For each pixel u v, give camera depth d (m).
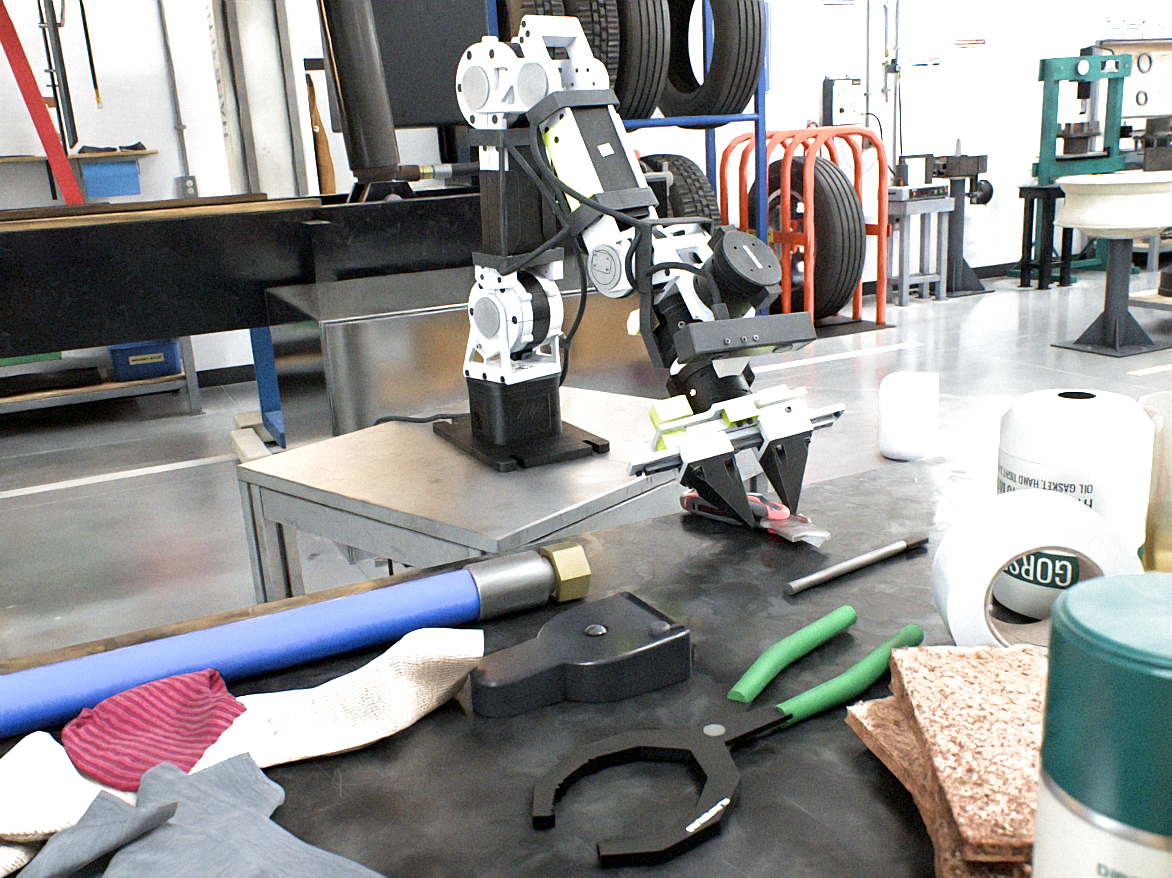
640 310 0.985
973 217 8.319
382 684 0.622
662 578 0.832
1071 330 6.313
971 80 8.020
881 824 0.526
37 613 3.168
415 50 3.182
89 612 3.153
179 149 5.860
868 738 0.575
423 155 6.426
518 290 1.118
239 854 0.517
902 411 4.005
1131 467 0.685
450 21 3.207
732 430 0.933
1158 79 8.756
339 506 1.064
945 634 0.715
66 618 3.120
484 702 0.644
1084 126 7.862
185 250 2.509
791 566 0.840
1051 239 7.954
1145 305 6.062
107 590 3.309
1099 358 5.567
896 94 7.736
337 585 3.240
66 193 3.197
